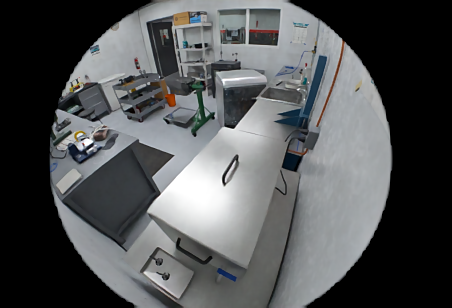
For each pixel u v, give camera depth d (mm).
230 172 538
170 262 579
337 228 262
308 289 259
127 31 3821
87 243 560
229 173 535
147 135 2918
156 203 455
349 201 254
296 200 766
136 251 612
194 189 490
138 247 625
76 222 730
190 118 2962
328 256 251
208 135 2828
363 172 234
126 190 1384
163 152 2491
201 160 590
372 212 173
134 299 364
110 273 445
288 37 2861
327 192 383
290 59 3132
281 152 607
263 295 484
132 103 2928
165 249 621
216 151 627
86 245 520
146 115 3585
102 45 3362
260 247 616
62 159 1105
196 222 408
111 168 1183
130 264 570
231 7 2904
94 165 1033
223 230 390
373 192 187
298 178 881
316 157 632
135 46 4283
